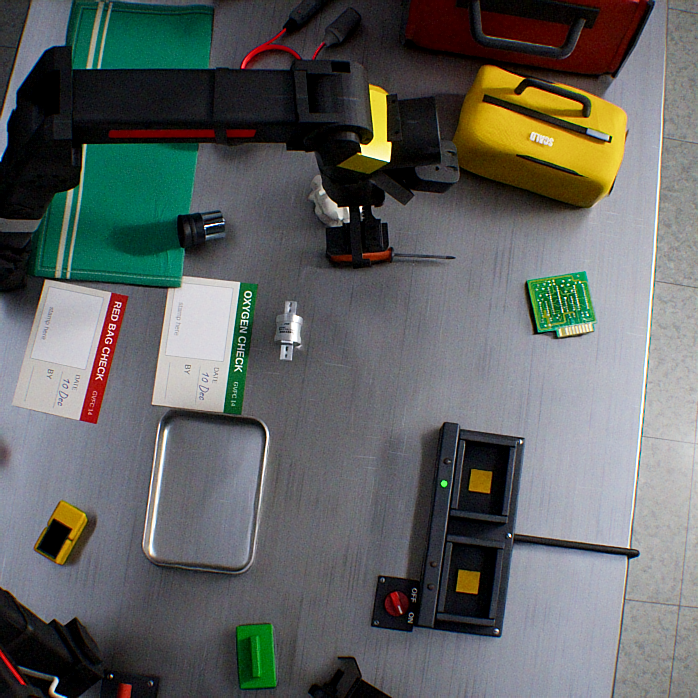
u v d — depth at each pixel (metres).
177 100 0.967
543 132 1.309
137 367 1.334
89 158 1.389
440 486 1.271
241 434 1.316
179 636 1.266
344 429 1.323
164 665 1.258
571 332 1.347
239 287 1.358
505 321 1.357
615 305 1.364
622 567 1.294
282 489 1.306
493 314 1.358
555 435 1.327
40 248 1.361
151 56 1.422
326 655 1.265
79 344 1.338
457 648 1.270
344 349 1.345
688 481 2.186
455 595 1.271
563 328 1.347
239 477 1.305
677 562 2.149
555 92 1.283
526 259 1.374
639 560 2.149
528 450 1.322
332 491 1.307
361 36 1.437
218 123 0.971
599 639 1.275
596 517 1.306
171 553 1.284
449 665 1.265
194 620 1.271
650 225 1.388
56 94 1.006
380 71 1.426
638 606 2.129
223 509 1.297
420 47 1.435
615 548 1.287
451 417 1.329
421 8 1.335
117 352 1.338
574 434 1.328
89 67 1.417
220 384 1.331
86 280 1.357
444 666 1.265
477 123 1.308
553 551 1.297
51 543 1.257
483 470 1.301
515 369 1.344
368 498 1.306
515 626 1.277
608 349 1.352
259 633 1.226
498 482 1.301
